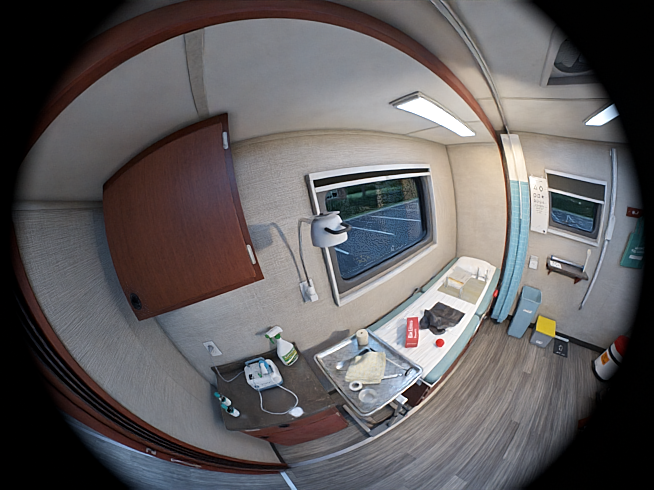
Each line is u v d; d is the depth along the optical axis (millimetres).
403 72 268
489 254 1310
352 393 543
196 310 653
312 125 708
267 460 279
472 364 923
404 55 180
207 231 390
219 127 343
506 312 994
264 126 575
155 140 244
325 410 541
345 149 881
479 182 1210
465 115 489
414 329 865
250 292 778
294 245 846
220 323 720
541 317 486
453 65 212
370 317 1184
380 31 104
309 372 744
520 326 730
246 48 118
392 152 1038
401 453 333
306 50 178
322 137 811
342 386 592
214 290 418
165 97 120
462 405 542
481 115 423
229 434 339
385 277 1115
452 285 1203
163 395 191
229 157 397
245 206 712
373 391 506
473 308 868
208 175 365
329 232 406
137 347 238
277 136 709
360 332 829
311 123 679
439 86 298
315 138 796
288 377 719
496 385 458
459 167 1366
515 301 999
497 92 198
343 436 693
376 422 786
